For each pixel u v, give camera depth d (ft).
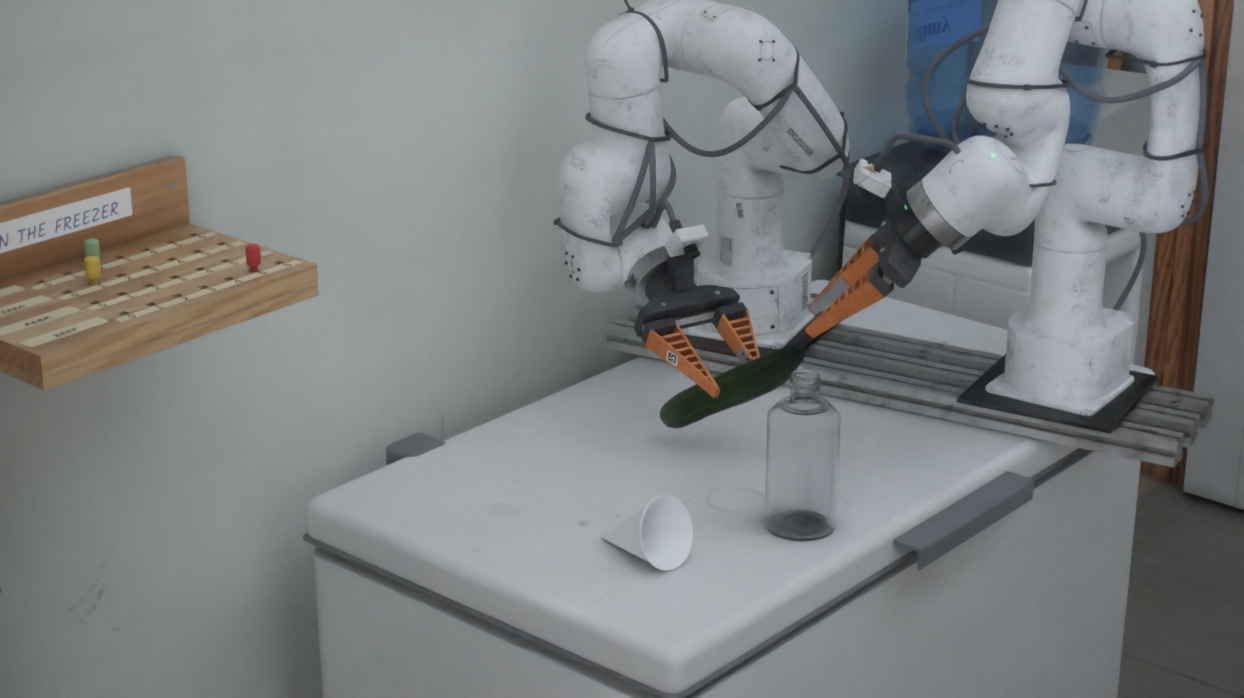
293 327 7.541
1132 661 11.865
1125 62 14.096
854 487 7.447
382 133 7.643
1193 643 12.051
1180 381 13.787
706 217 9.230
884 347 8.470
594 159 7.642
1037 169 7.167
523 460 7.657
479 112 7.998
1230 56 12.761
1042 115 7.078
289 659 7.928
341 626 7.418
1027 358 7.798
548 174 8.379
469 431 7.899
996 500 7.454
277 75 7.206
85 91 6.630
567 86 8.339
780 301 8.366
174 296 6.380
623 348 8.616
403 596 7.139
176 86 6.894
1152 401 7.974
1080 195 7.547
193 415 7.286
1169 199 7.360
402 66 7.639
